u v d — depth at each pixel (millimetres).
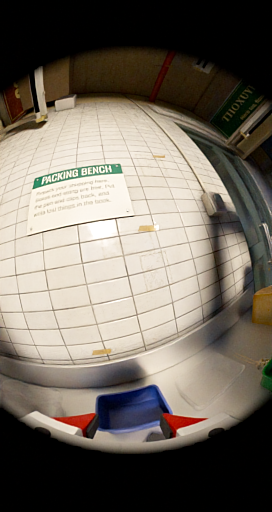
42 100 178
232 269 367
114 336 250
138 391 134
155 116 557
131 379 198
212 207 358
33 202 267
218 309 321
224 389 81
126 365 208
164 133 484
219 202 355
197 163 464
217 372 139
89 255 279
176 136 505
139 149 396
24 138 310
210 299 321
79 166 325
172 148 450
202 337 258
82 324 241
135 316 271
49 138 333
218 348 221
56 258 261
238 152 832
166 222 340
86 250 280
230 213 433
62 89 280
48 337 212
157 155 407
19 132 313
